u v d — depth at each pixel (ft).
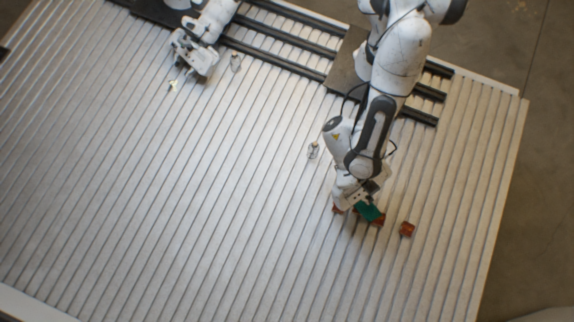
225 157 4.883
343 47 5.309
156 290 4.360
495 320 6.854
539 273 7.140
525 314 6.905
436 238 4.710
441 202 4.811
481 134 5.121
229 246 4.543
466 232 4.707
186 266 4.492
